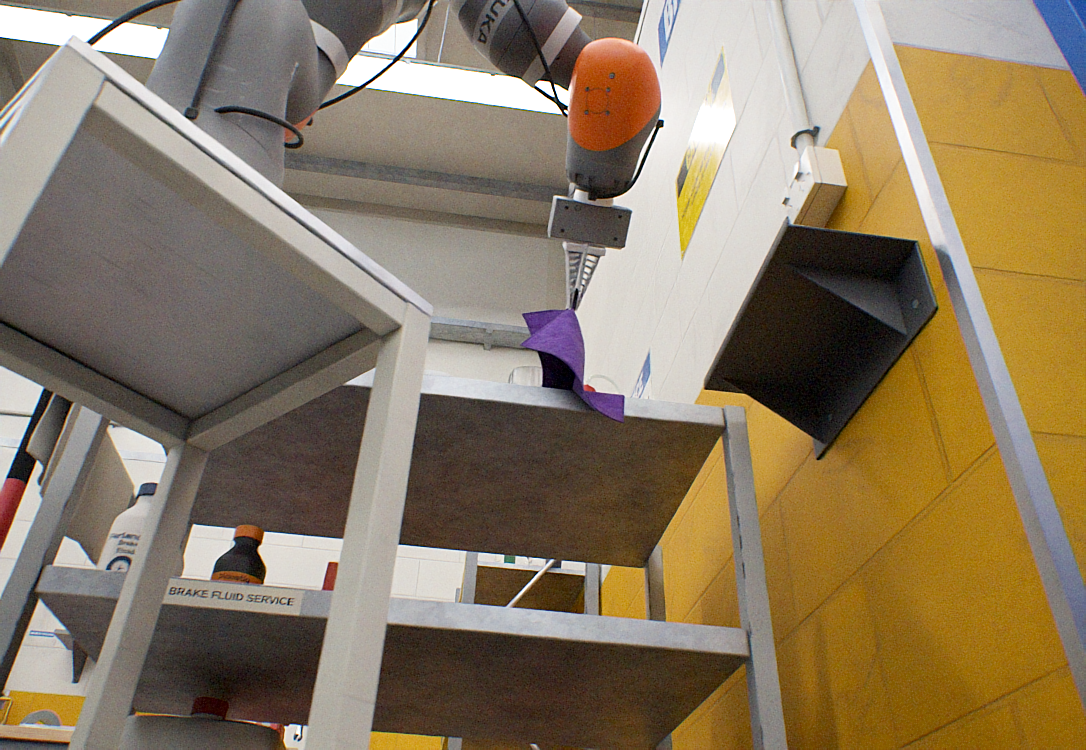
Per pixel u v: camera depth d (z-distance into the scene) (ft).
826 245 3.198
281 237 2.353
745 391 3.851
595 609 8.326
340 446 4.377
